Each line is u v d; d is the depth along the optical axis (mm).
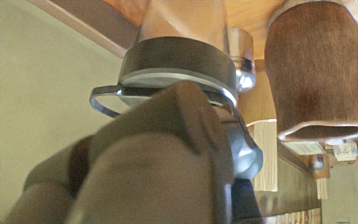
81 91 225
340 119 193
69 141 207
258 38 355
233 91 153
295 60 231
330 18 223
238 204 75
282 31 253
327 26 219
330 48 213
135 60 143
